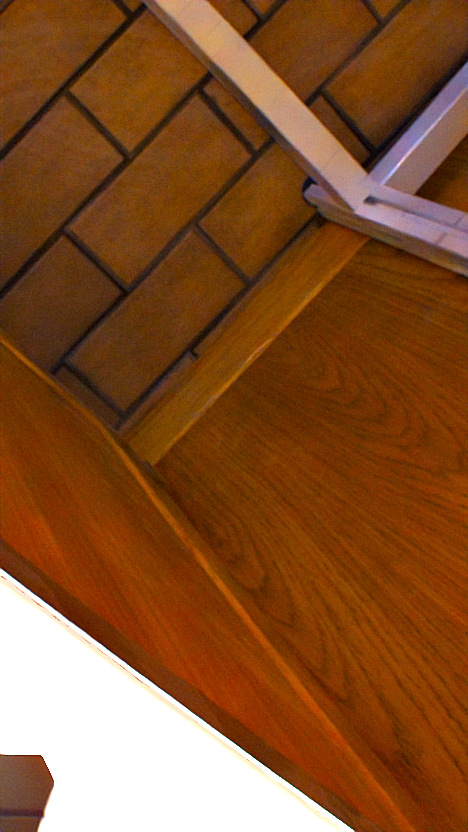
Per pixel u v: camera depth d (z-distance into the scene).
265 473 1.029
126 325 1.222
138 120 1.158
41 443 0.683
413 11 1.208
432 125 1.103
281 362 1.136
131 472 0.966
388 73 1.222
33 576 0.277
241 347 1.203
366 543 0.871
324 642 0.832
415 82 1.234
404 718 0.731
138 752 0.279
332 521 0.918
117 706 0.273
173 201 1.195
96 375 1.229
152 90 1.152
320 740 0.576
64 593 0.288
